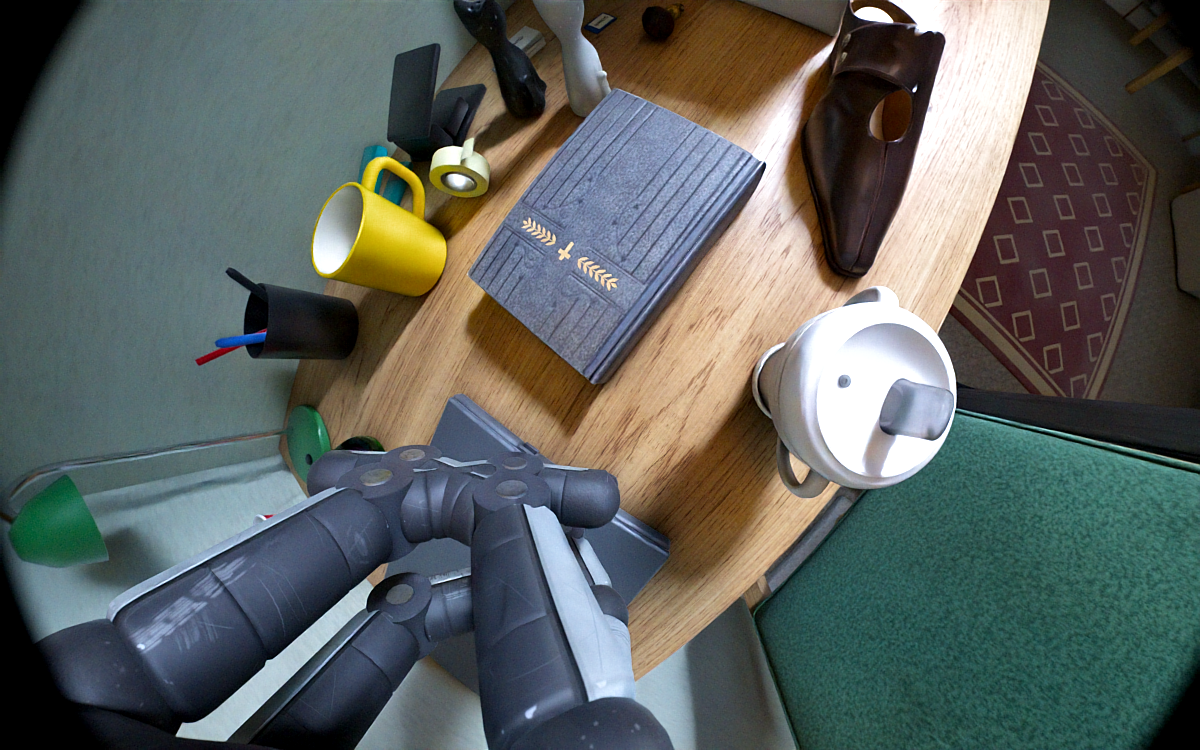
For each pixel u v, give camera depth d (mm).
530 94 221
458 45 256
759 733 373
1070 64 532
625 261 186
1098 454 112
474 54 266
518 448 227
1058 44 536
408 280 231
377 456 64
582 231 192
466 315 256
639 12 225
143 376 150
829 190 177
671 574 219
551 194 197
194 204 143
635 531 202
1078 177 580
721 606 210
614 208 188
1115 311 556
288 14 121
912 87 114
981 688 100
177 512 182
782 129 201
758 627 330
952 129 168
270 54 130
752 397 208
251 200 186
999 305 703
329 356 270
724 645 576
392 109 219
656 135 182
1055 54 550
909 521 243
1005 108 152
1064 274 625
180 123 105
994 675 99
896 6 133
